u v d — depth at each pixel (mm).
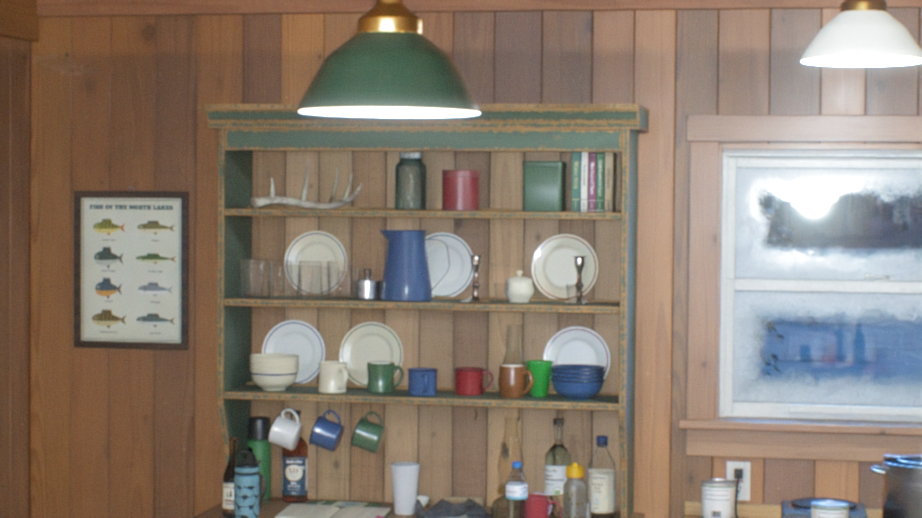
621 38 5449
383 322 5598
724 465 5428
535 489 5523
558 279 5475
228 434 5472
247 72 5676
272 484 5682
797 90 5354
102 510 5811
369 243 5600
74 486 5826
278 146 5362
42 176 5817
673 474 5458
